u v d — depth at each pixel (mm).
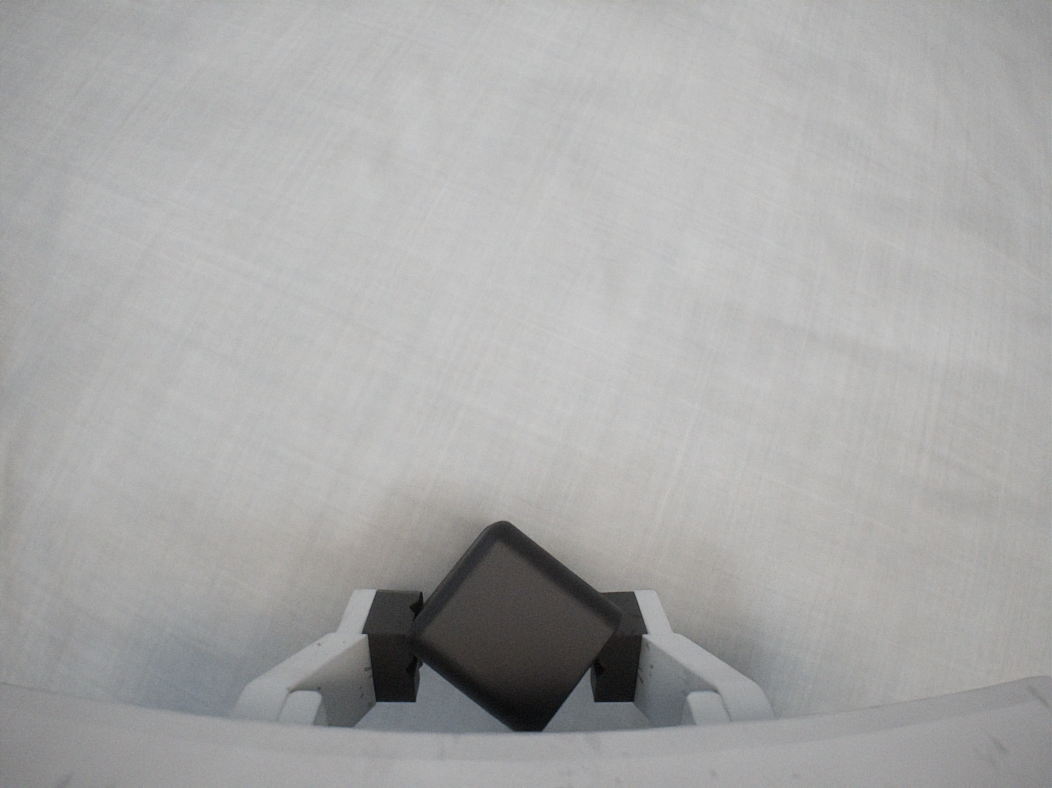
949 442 173
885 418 172
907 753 65
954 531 166
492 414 159
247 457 149
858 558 160
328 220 168
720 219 183
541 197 178
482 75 188
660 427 164
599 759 68
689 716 86
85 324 152
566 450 159
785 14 214
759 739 71
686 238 180
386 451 154
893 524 164
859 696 150
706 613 152
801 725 73
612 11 202
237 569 142
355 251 167
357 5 191
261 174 170
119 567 138
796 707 148
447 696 140
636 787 64
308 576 143
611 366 166
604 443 161
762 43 207
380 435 155
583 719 142
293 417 153
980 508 169
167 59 178
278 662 137
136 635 134
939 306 186
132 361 152
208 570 141
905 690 152
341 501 149
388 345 161
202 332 156
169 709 131
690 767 66
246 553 143
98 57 176
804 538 160
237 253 163
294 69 181
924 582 160
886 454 169
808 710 148
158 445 147
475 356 163
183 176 167
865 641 154
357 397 156
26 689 70
